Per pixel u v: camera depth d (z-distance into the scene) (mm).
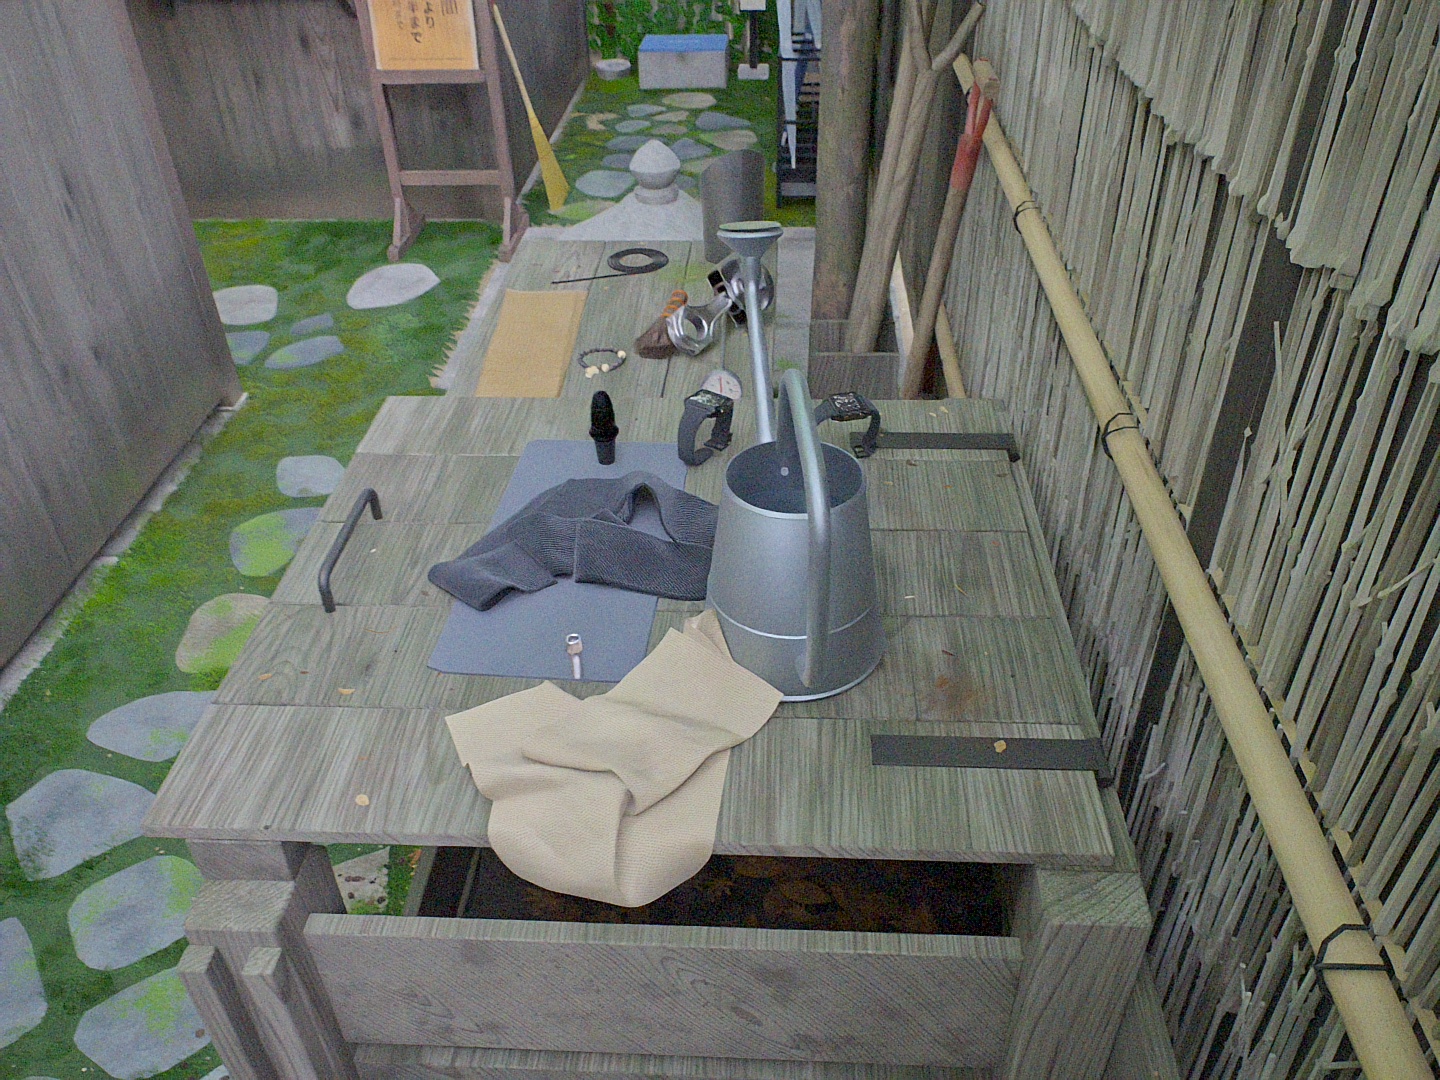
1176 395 1073
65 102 2278
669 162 1993
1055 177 1579
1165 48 1097
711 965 853
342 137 3910
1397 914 680
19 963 1686
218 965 829
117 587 2395
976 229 2210
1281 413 843
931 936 842
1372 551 723
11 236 2126
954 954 830
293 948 842
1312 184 785
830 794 823
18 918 1750
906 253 3335
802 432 765
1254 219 882
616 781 808
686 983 868
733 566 861
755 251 1055
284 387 3088
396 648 960
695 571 1030
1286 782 776
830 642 873
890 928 1281
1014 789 823
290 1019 841
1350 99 729
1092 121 1385
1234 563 926
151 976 1665
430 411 1279
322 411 2966
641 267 1775
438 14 3418
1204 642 897
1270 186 855
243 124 3902
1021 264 1836
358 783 842
